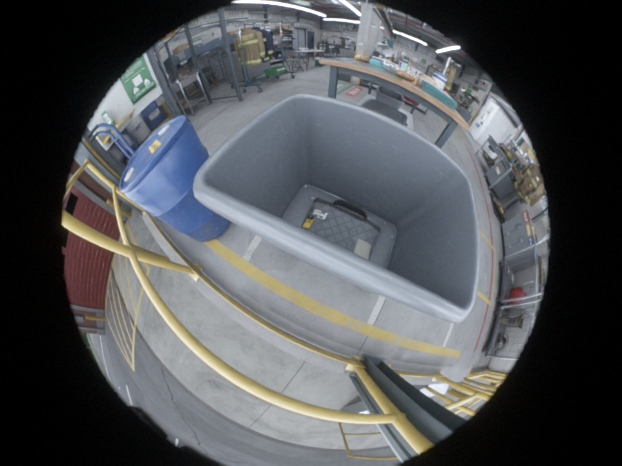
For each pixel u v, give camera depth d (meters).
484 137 1.635
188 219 0.664
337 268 0.235
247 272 0.923
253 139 0.395
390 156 0.515
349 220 0.809
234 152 0.358
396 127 0.391
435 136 1.569
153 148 0.368
